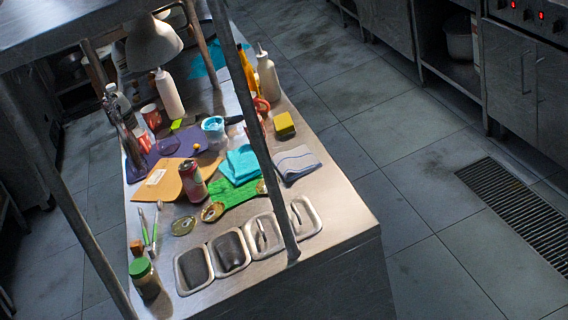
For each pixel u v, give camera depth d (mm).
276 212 1303
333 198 1521
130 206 1799
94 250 1190
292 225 1481
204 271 1555
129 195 1856
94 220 3455
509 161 2747
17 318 2913
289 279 1375
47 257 3285
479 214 2522
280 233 1463
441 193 2709
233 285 1367
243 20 5645
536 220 2395
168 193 1786
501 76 2587
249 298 1361
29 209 3817
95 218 3471
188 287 1505
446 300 2203
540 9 2199
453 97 3355
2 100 997
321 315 1470
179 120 2194
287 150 1786
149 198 1794
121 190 3651
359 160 3128
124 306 1278
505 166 2726
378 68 3942
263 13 5633
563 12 2024
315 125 3575
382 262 1455
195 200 1684
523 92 2391
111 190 3690
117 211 3459
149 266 1391
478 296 2174
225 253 1556
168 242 1585
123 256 3069
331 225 1435
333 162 1657
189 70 2595
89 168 4040
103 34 2139
